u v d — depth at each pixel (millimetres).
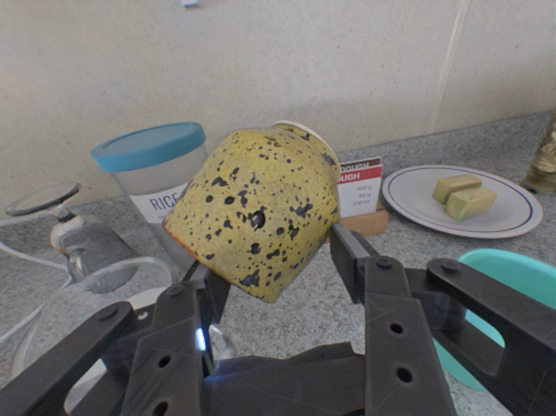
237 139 99
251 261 86
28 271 365
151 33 279
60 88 293
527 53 384
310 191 93
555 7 350
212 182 91
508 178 399
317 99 364
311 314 241
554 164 320
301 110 369
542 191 345
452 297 59
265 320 242
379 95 379
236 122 361
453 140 434
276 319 241
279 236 89
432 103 406
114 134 337
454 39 347
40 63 276
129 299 195
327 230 108
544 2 342
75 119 317
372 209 311
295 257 96
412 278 69
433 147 435
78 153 343
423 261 278
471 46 360
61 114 310
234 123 361
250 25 292
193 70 309
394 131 425
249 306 259
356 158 416
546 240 279
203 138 245
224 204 86
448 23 335
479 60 376
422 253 288
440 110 417
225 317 251
